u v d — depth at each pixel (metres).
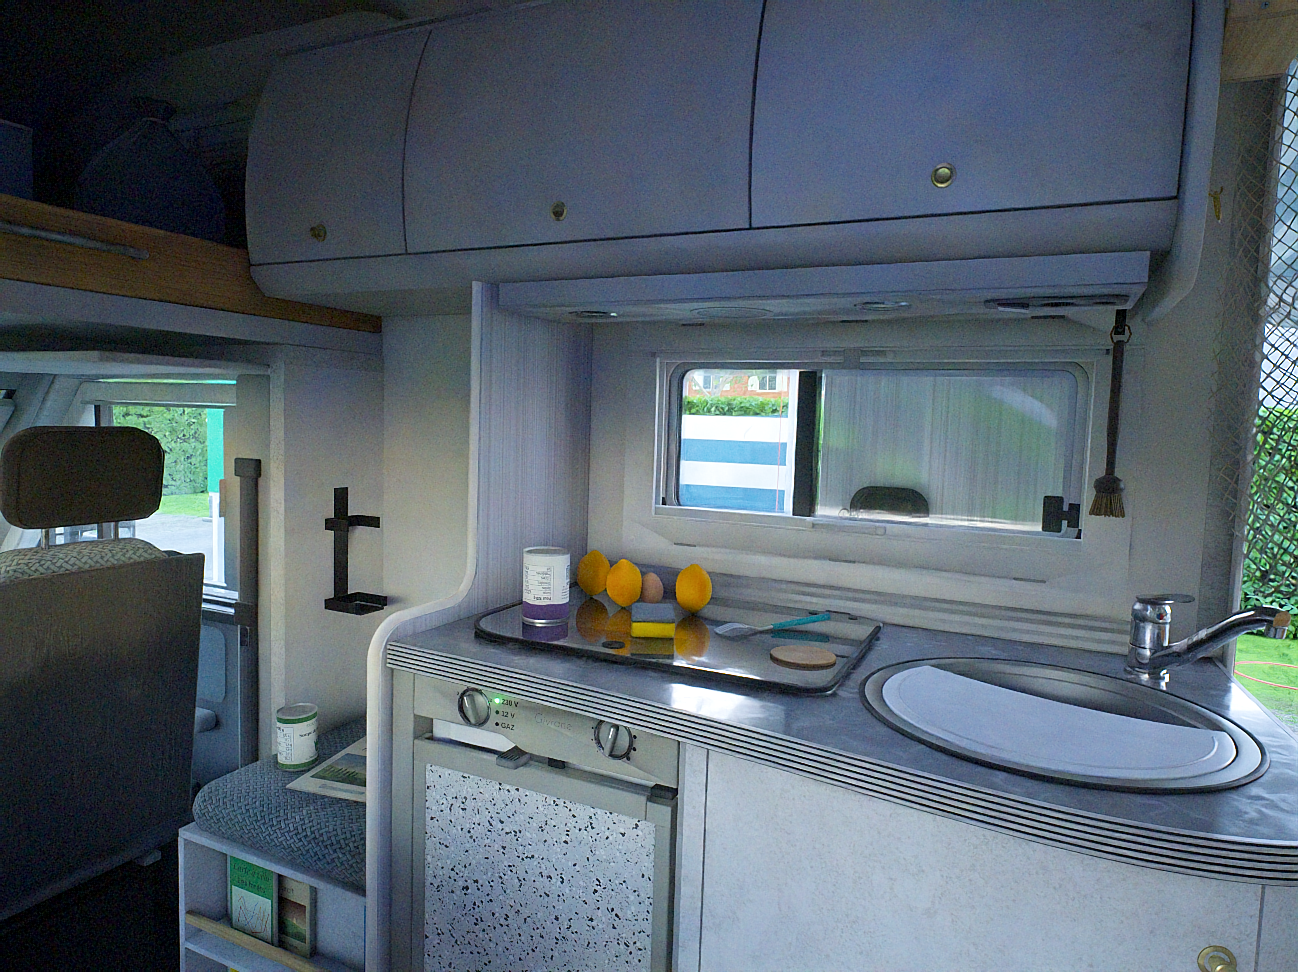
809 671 1.074
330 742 1.724
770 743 0.883
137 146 1.614
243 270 1.573
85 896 1.619
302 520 1.734
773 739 0.879
